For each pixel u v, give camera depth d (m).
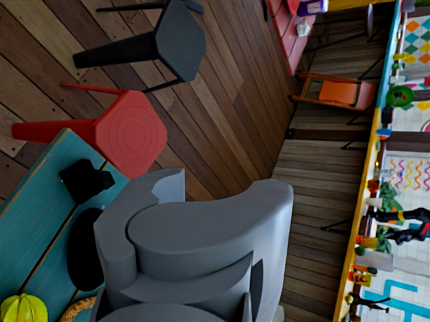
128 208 0.137
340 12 3.956
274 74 2.913
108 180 0.491
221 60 2.137
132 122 0.968
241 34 2.334
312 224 2.549
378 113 2.439
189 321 0.089
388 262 1.927
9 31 1.038
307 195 2.737
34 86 1.123
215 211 0.136
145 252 0.109
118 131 0.925
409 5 3.310
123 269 0.103
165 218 0.129
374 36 3.581
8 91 1.053
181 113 1.833
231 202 0.145
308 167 2.907
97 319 0.114
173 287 0.107
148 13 1.547
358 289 2.095
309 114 3.309
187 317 0.090
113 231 0.118
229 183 2.386
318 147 2.993
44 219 0.478
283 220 0.149
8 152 1.070
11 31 1.043
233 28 2.231
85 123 0.885
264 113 2.803
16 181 1.100
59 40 1.183
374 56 3.387
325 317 2.111
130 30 1.462
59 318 0.520
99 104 1.367
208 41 1.991
